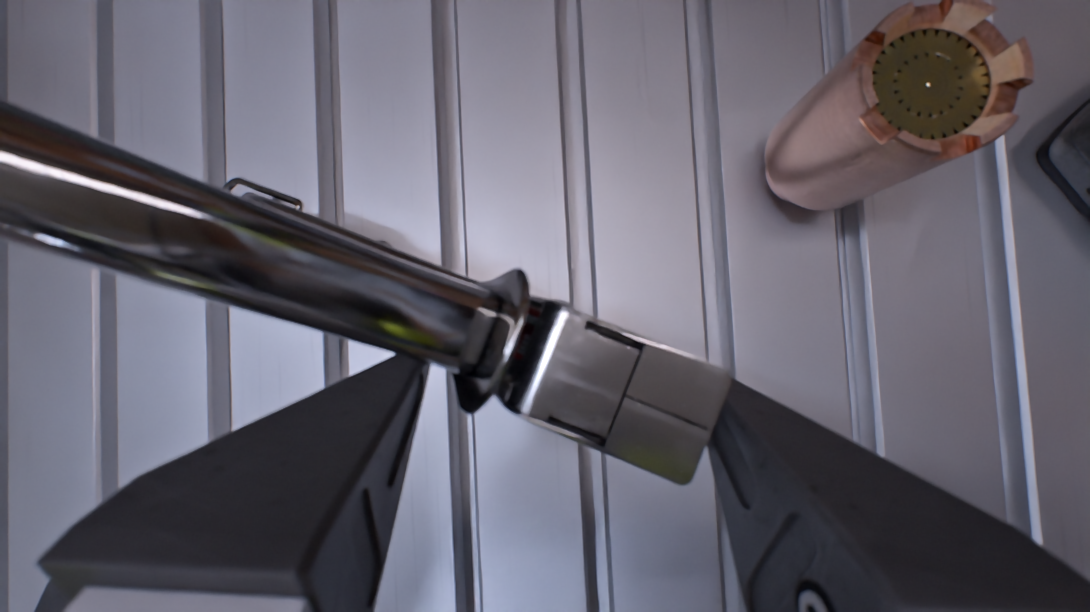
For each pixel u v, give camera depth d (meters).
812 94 0.125
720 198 0.172
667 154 0.173
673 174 0.173
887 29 0.102
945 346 0.163
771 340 0.168
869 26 0.169
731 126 0.172
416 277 0.074
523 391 0.082
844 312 0.178
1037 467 0.159
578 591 0.170
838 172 0.123
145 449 0.185
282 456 0.060
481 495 0.174
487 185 0.178
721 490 0.085
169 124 0.190
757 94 0.171
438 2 0.190
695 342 0.170
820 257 0.168
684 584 0.167
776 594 0.067
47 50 0.196
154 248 0.056
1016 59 0.101
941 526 0.057
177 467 0.056
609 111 0.176
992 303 0.170
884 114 0.106
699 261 0.171
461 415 0.188
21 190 0.050
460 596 0.176
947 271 0.164
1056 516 0.158
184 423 0.184
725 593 0.177
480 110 0.180
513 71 0.179
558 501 0.172
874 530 0.055
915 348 0.164
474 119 0.180
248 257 0.061
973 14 0.102
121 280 0.189
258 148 0.186
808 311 0.167
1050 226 0.162
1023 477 0.162
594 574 0.181
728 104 0.172
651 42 0.175
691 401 0.079
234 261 0.060
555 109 0.177
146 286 0.188
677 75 0.174
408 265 0.074
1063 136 0.150
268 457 0.059
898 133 0.102
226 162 0.187
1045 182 0.162
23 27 0.197
